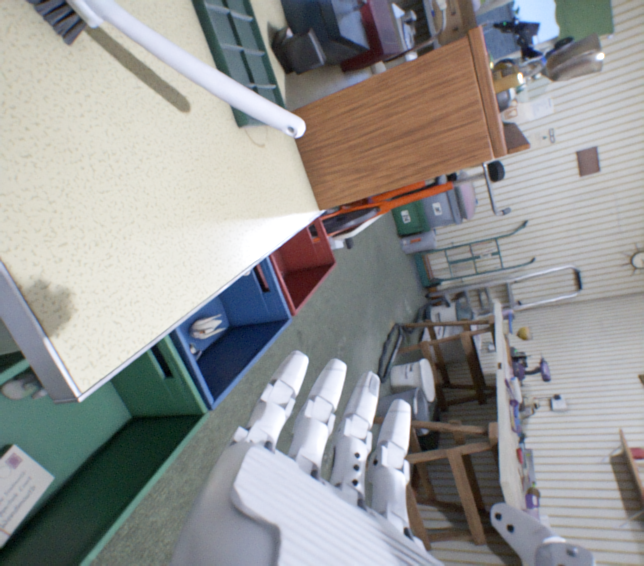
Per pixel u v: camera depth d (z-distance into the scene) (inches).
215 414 57.94
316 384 8.11
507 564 89.71
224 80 14.35
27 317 11.04
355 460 6.91
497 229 172.22
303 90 30.04
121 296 13.59
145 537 45.28
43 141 12.25
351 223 78.96
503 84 23.81
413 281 170.65
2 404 35.49
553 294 174.96
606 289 167.34
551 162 156.41
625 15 133.59
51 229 11.97
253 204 21.49
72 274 12.27
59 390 11.91
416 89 23.59
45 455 37.68
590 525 91.19
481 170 165.49
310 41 25.24
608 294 167.82
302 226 25.97
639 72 137.91
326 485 5.61
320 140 26.55
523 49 131.25
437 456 88.18
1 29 11.78
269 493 4.10
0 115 11.32
